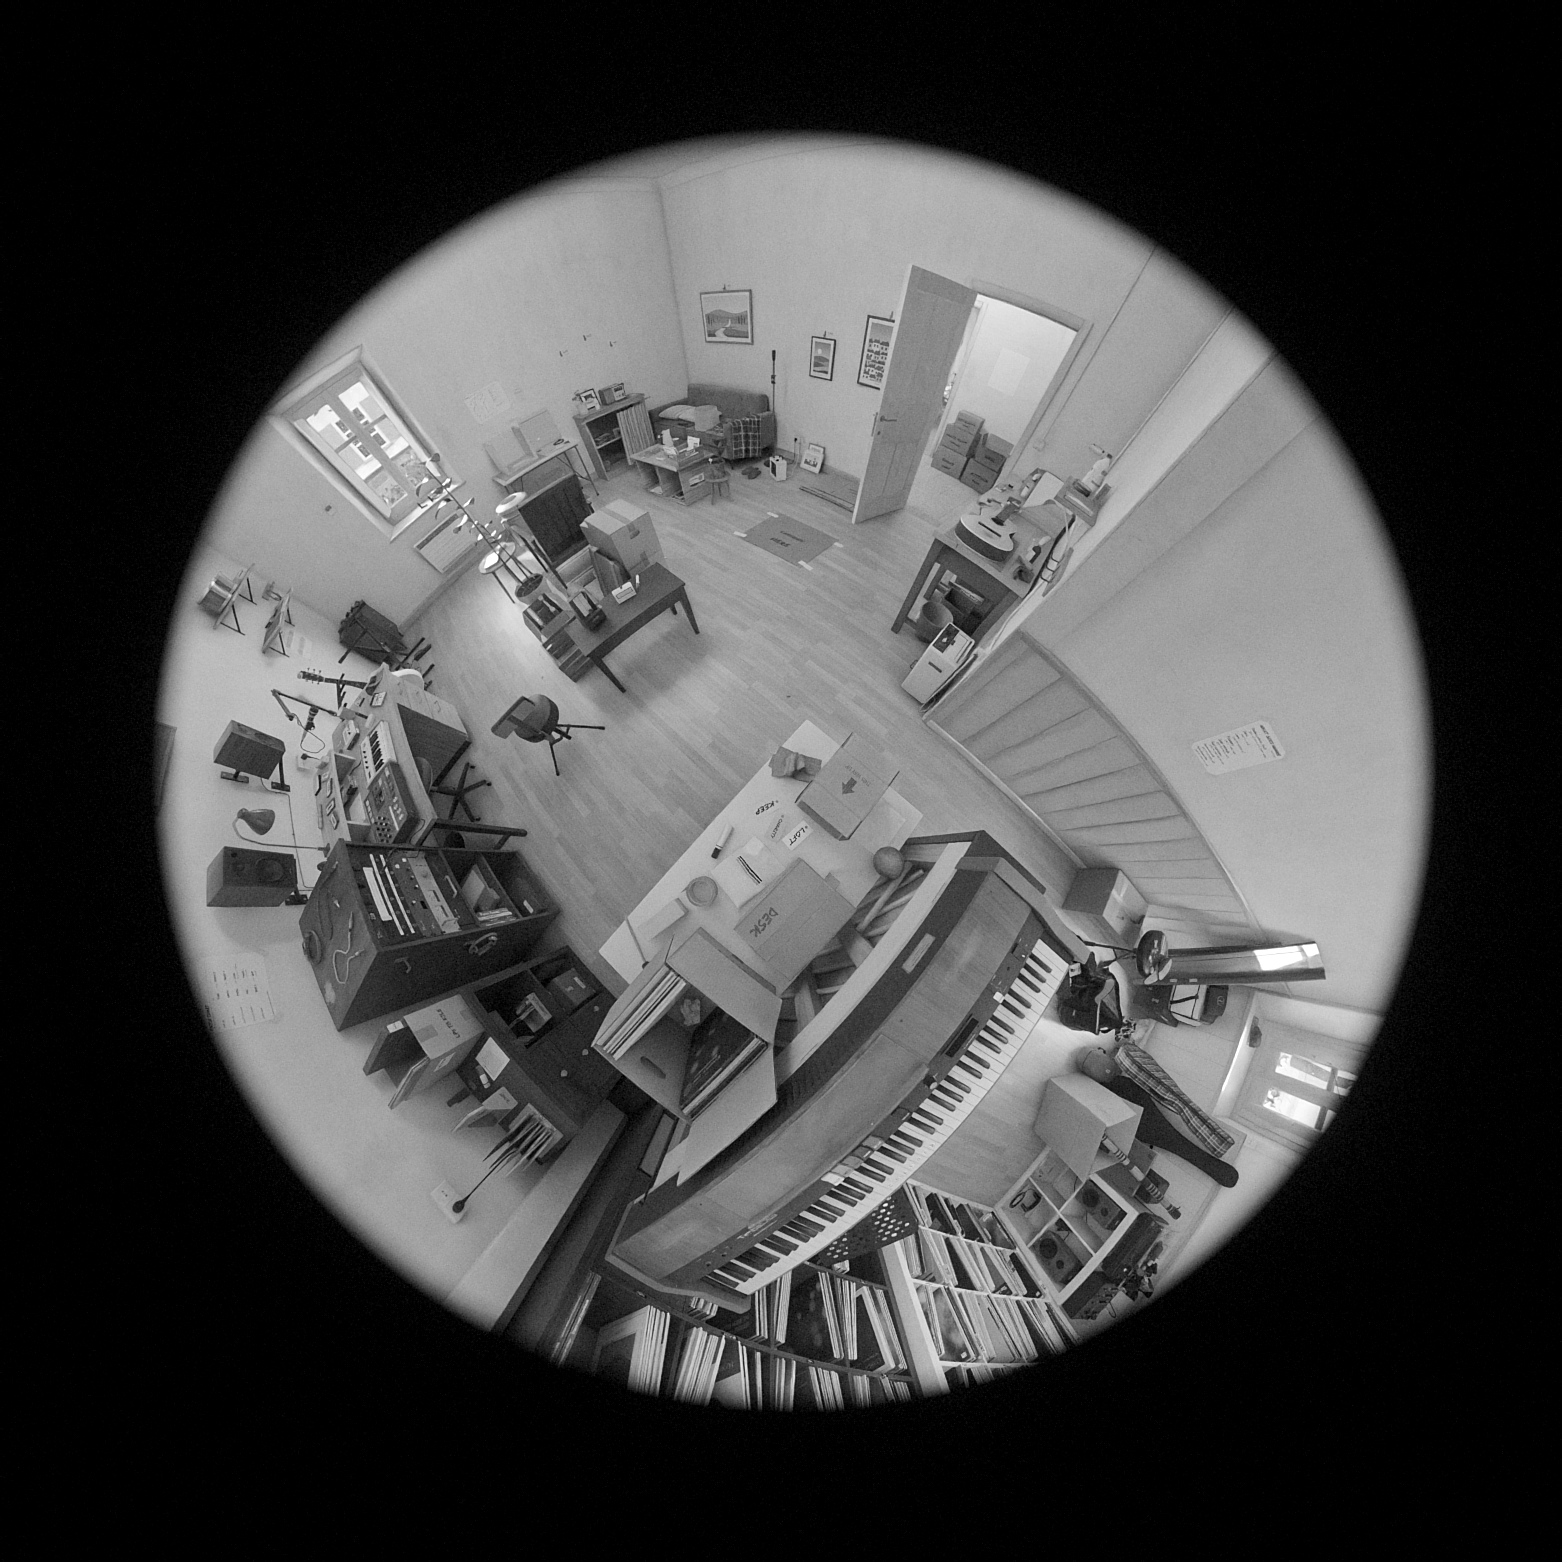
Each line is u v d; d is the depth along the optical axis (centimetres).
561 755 177.8
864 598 224.5
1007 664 118.3
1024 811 182.8
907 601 184.4
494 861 138.2
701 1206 29.3
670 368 217.8
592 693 190.9
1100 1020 129.2
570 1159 60.9
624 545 152.7
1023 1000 47.0
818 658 205.6
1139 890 137.2
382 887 61.8
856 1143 33.6
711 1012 82.7
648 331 164.8
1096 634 79.3
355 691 134.0
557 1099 66.9
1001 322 133.8
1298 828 42.8
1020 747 148.3
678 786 177.0
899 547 248.0
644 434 255.1
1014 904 48.9
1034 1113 122.7
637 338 165.6
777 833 100.6
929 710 186.0
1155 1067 101.4
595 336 140.2
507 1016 99.7
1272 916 60.9
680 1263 23.1
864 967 68.3
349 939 44.6
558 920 150.1
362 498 105.7
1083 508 76.5
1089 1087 111.6
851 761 91.8
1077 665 93.4
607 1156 74.5
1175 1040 109.0
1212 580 39.6
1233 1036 74.4
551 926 148.6
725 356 200.1
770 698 195.3
